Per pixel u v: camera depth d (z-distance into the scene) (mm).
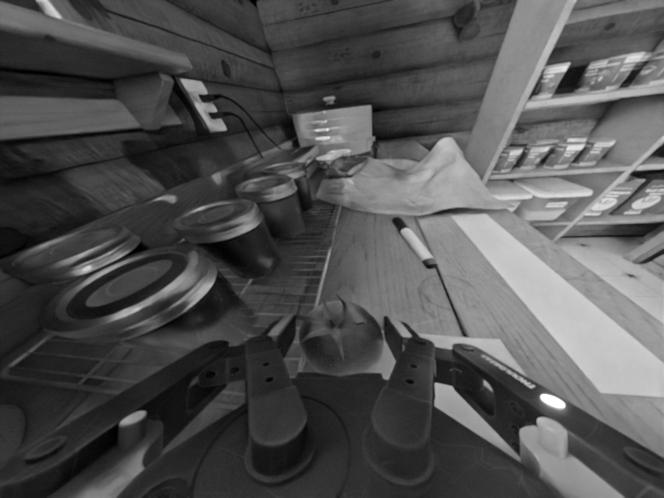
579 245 1324
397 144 942
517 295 185
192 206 398
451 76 802
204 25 496
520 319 166
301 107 938
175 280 102
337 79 855
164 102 308
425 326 170
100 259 148
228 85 596
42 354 175
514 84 660
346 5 684
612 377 127
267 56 807
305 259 269
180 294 99
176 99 412
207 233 154
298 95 907
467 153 988
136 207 304
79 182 278
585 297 176
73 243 159
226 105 556
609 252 1241
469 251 245
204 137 503
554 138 932
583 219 990
